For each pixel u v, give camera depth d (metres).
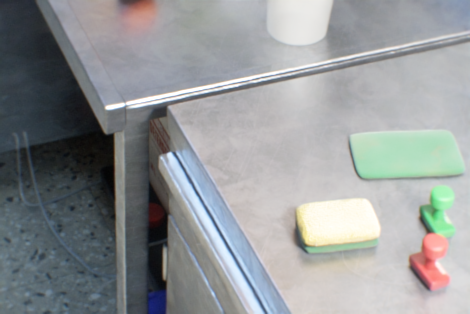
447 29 1.862
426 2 1.931
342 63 1.796
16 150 2.933
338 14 1.892
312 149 1.611
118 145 1.772
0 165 2.889
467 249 1.484
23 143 2.751
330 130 1.643
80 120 2.774
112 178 2.862
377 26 1.873
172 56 1.785
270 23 1.863
